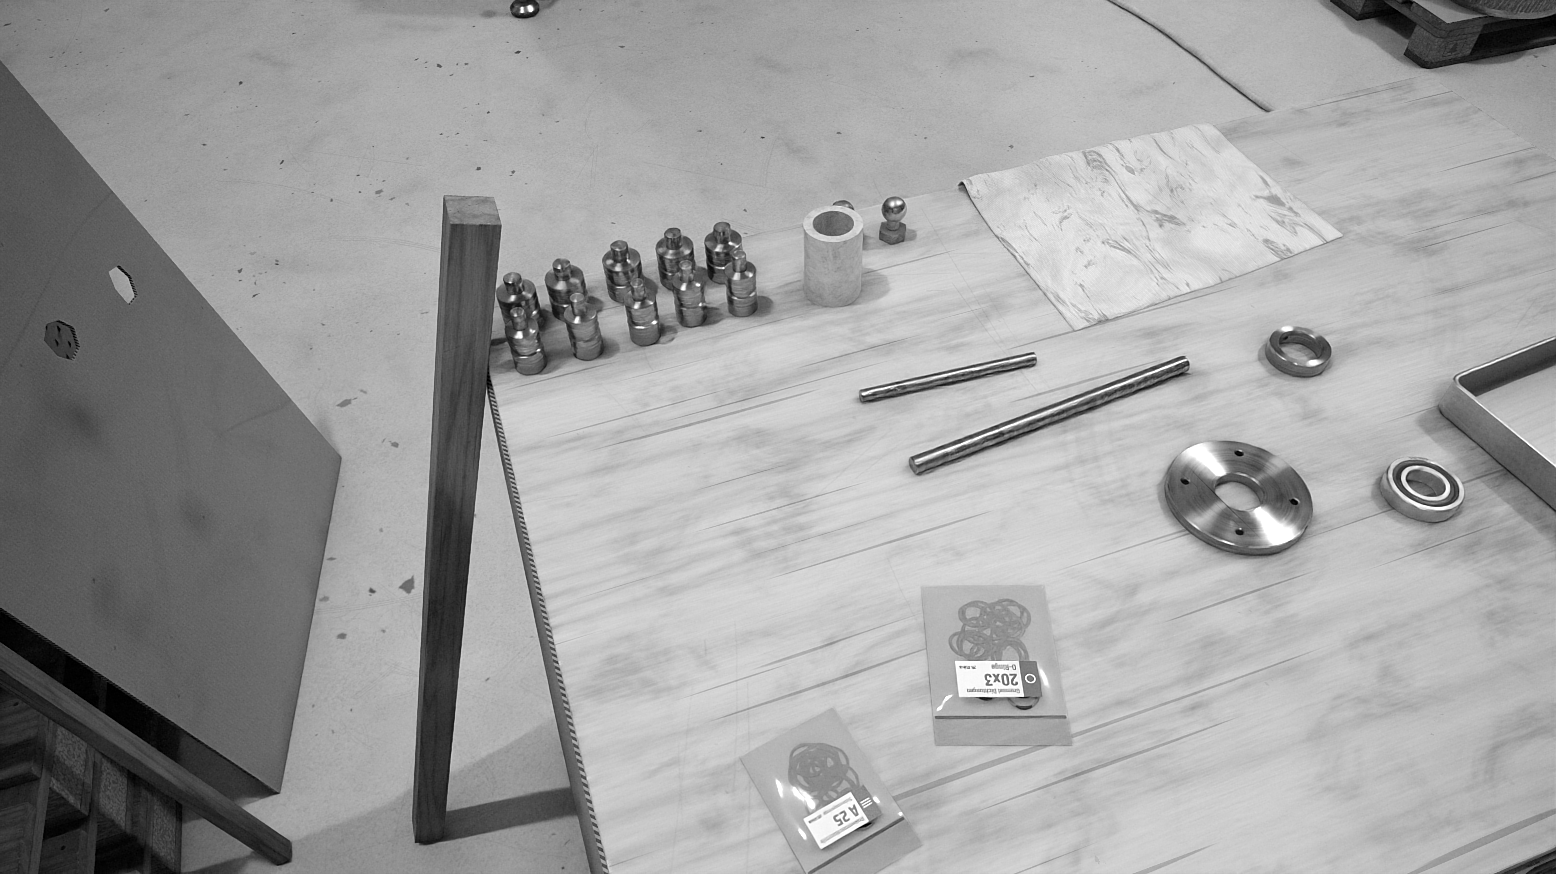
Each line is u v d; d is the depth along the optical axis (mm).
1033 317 1091
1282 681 810
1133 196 1222
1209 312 1088
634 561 901
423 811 1658
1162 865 721
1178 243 1163
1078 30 3455
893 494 942
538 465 976
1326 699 799
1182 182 1224
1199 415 994
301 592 2018
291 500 2065
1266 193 1217
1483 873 712
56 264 1593
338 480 2263
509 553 2123
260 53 3507
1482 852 721
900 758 777
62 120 3263
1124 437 978
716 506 938
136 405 1690
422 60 3446
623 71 3364
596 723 803
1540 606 847
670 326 1097
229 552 1830
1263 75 3239
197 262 2776
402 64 3433
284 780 1817
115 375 1660
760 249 1178
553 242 2789
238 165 3072
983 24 3499
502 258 2751
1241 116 3093
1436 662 817
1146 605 858
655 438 994
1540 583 861
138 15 3712
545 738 1855
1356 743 775
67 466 1512
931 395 1021
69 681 1630
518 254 2760
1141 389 1018
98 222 1712
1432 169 1241
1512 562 876
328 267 2746
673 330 1093
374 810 1778
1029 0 3600
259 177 3028
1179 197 1212
